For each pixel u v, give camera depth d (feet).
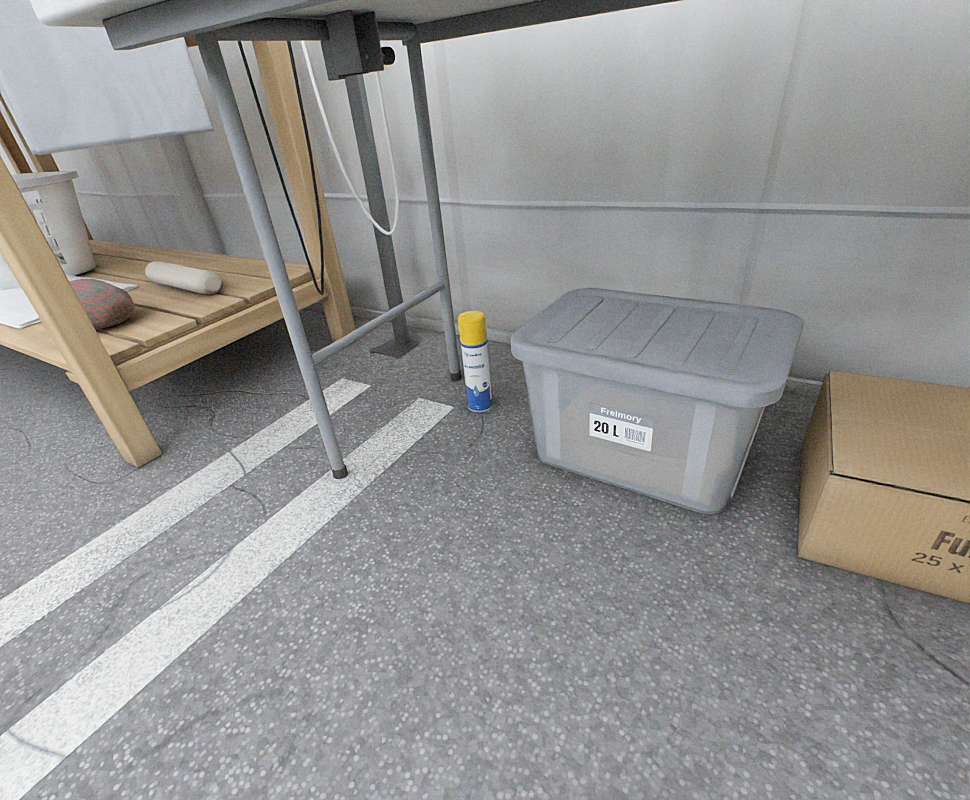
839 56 2.578
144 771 1.852
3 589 2.661
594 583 2.347
